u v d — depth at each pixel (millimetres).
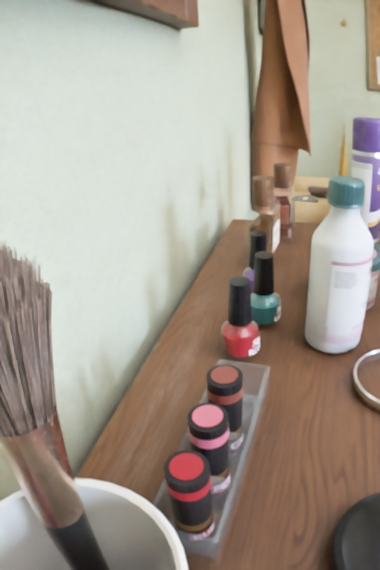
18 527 113
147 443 244
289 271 452
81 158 237
